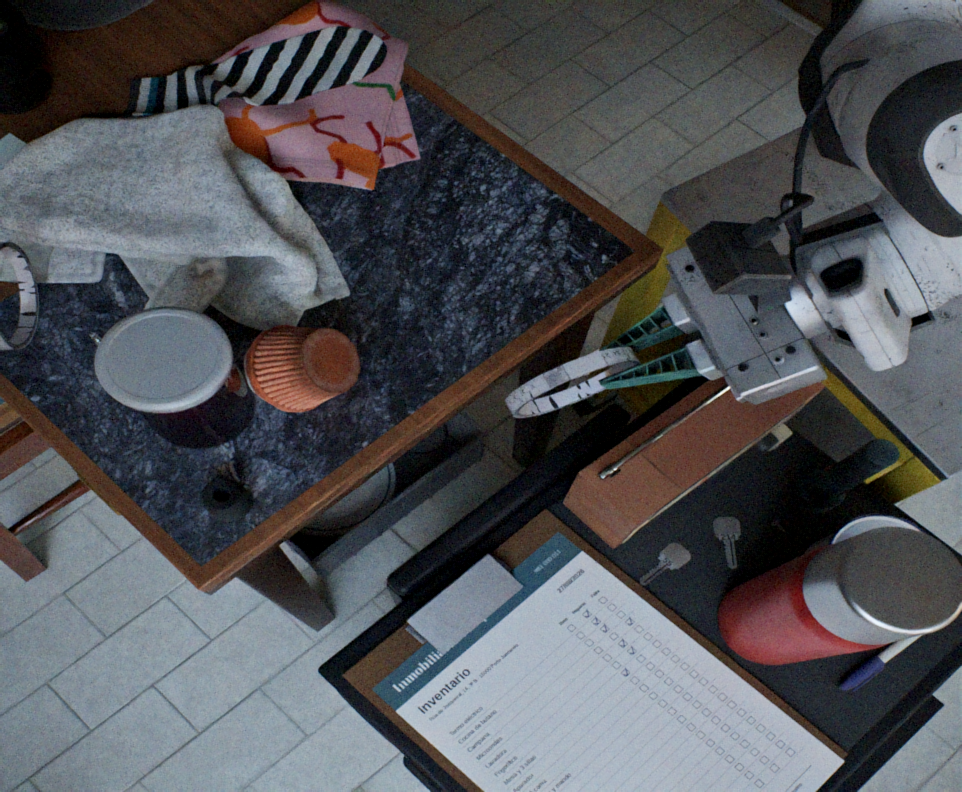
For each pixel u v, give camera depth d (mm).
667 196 946
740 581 857
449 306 813
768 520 879
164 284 805
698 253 554
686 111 1809
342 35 913
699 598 851
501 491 879
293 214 830
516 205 852
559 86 1828
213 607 1447
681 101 1818
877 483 943
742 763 795
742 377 641
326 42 909
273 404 732
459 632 830
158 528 738
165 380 656
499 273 826
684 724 806
